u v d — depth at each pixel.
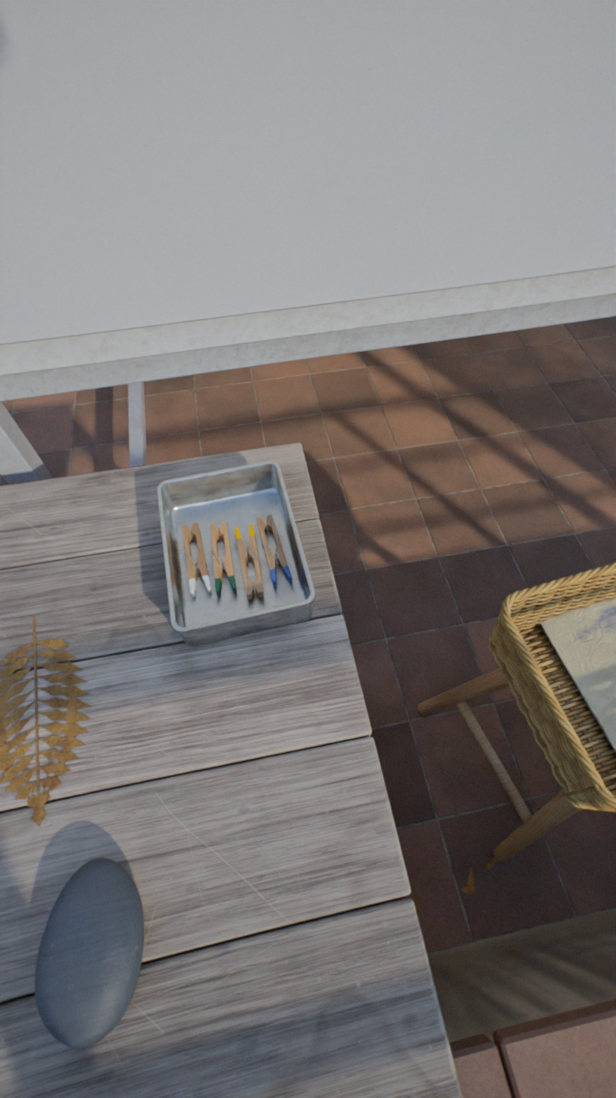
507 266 0.462
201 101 0.322
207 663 0.406
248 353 0.498
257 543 0.464
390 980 0.302
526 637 0.722
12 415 1.614
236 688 0.395
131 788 0.357
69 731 0.376
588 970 0.629
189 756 0.368
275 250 0.406
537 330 1.855
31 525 0.477
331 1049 0.287
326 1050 0.286
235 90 0.321
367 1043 0.288
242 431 1.575
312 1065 0.283
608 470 1.494
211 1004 0.296
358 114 0.344
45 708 0.386
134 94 0.313
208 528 0.473
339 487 1.456
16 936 0.313
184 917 0.317
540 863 0.966
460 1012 0.580
